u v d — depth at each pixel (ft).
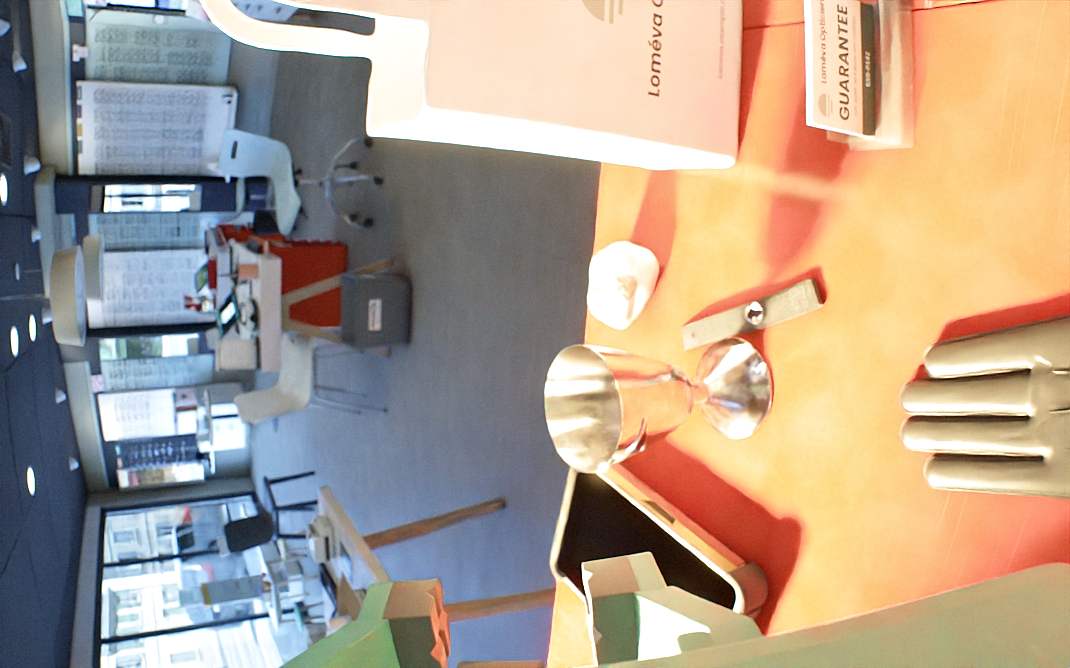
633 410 1.243
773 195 1.434
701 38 1.385
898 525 1.199
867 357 1.256
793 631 0.277
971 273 1.048
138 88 18.692
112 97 18.415
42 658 13.687
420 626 0.383
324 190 15.655
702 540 1.617
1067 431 0.880
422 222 10.483
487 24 1.113
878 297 1.225
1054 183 0.904
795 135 1.362
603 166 1.955
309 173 16.980
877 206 1.208
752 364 1.499
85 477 26.419
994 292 1.012
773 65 1.388
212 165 21.333
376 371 12.837
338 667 0.339
